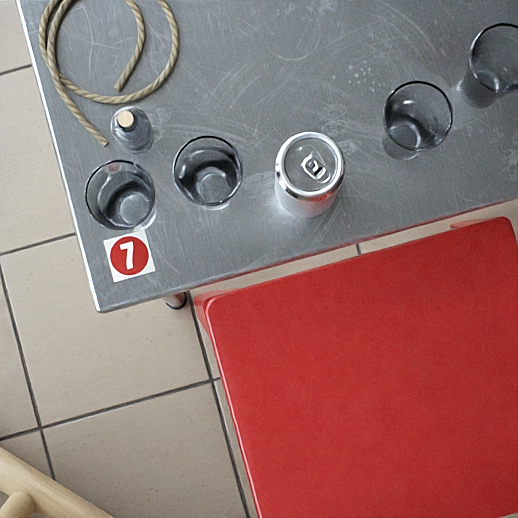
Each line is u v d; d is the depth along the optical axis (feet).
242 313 5.062
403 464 5.021
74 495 6.278
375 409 5.040
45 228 6.539
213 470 6.436
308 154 3.571
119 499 6.426
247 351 5.051
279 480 5.009
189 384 6.472
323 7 4.120
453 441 5.028
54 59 4.066
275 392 5.042
